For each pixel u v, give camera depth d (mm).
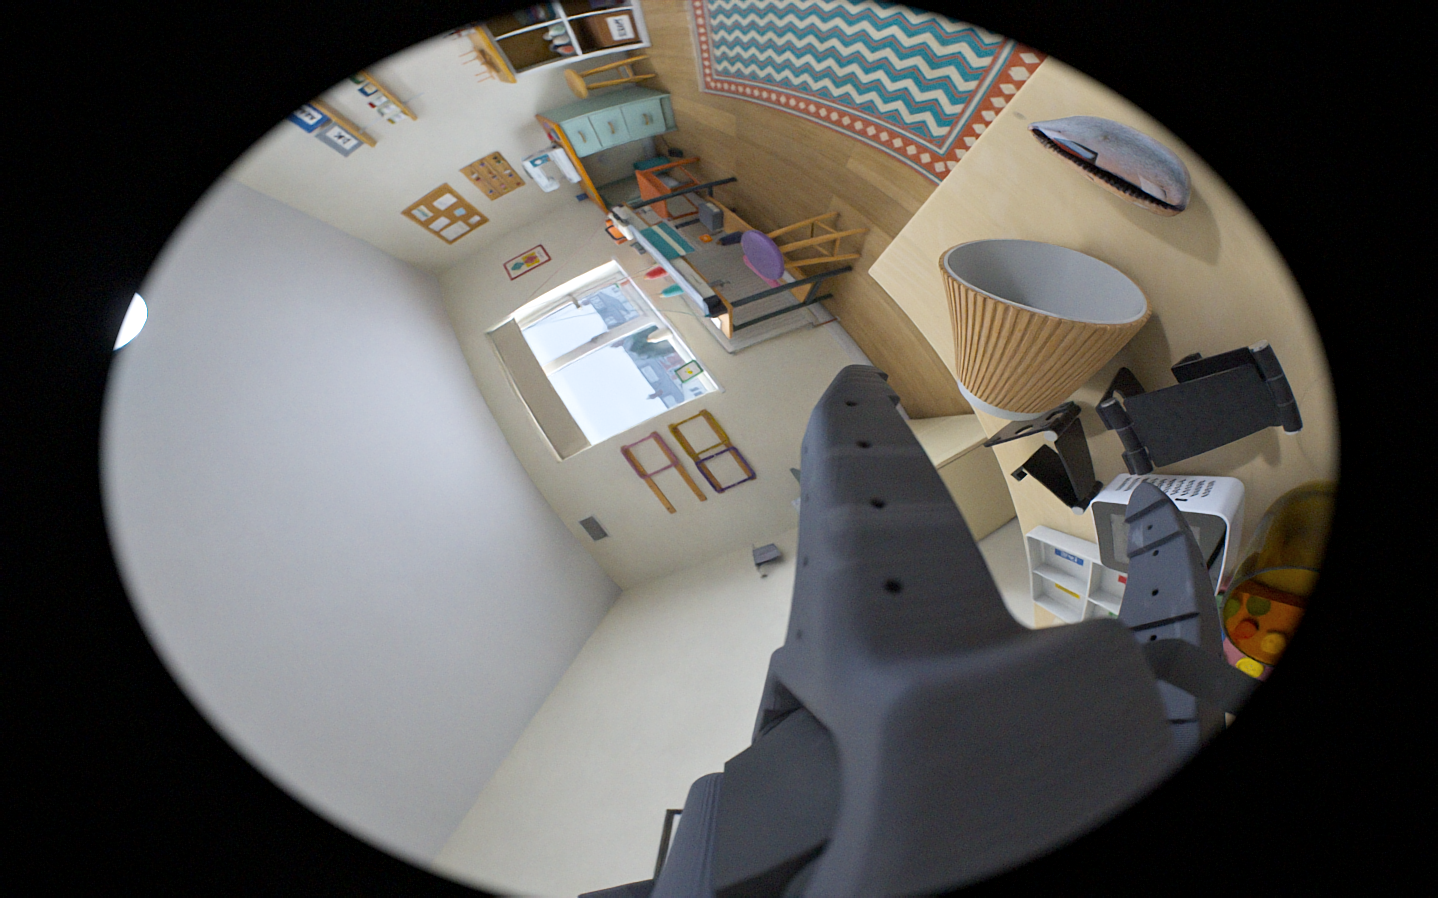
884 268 220
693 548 1979
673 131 1008
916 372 1466
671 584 1816
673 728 566
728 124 728
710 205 1366
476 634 852
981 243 98
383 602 609
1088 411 129
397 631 577
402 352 1281
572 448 1998
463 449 1499
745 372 1873
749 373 1873
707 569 1849
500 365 1945
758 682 697
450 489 1256
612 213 1173
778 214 1292
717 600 1375
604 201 1683
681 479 1941
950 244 140
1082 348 69
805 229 1251
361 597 545
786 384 1872
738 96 474
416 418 1244
